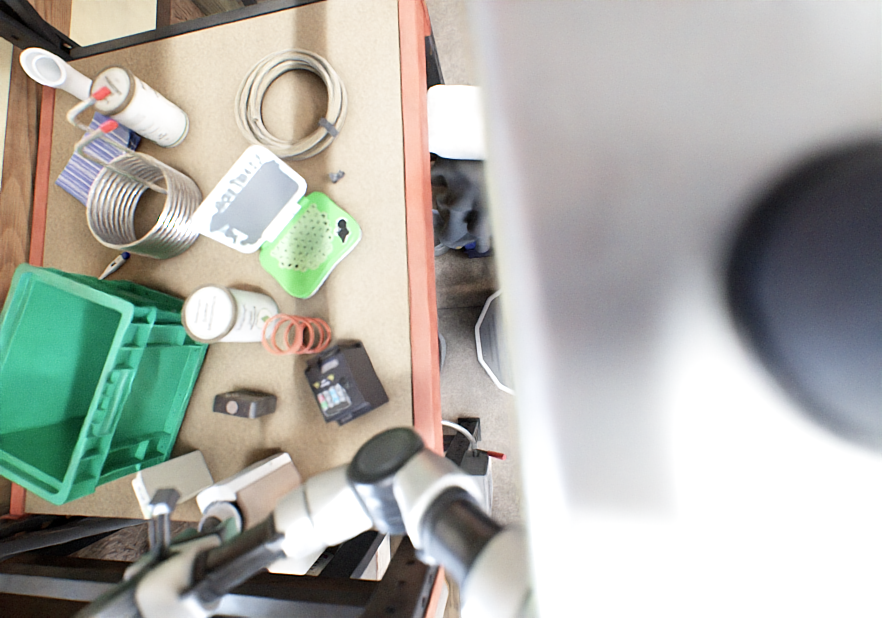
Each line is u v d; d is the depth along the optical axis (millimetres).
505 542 248
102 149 870
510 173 94
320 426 707
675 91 88
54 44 912
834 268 58
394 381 688
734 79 85
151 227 831
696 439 80
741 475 77
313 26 801
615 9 92
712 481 78
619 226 87
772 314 71
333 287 731
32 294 651
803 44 83
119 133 855
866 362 56
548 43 95
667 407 81
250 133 764
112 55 906
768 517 76
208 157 820
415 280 697
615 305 86
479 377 1607
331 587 687
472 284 1653
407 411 678
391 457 381
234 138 812
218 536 457
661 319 83
